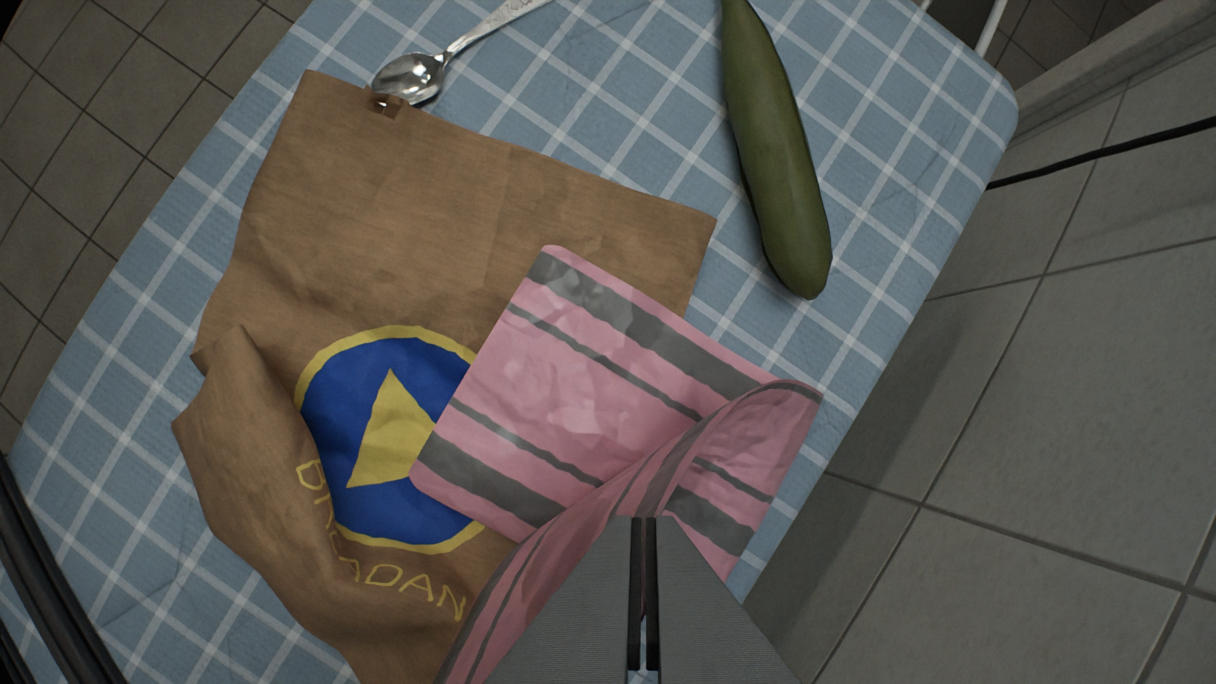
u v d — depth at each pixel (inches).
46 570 10.18
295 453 9.15
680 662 3.19
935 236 13.15
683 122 12.56
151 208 43.11
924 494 16.22
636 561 4.24
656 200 12.13
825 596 17.45
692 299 12.39
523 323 11.41
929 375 19.61
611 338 11.57
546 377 11.35
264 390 9.05
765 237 11.61
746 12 11.88
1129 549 9.74
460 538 11.39
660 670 3.22
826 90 13.01
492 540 11.42
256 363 9.05
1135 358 12.06
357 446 11.20
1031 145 22.02
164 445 10.97
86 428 10.77
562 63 12.31
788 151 11.29
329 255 11.02
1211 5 13.44
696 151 12.56
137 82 43.33
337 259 11.03
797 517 21.90
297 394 11.19
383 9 11.91
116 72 43.11
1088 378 13.08
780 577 20.39
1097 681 8.81
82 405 10.78
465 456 11.04
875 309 12.88
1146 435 10.75
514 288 11.67
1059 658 9.74
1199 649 7.45
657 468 7.12
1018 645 10.71
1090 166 17.57
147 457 10.91
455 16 12.09
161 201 11.25
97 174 42.62
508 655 3.24
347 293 11.22
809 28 13.04
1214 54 13.92
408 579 9.65
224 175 11.36
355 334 11.37
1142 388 11.46
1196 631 7.68
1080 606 10.00
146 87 43.41
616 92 12.42
